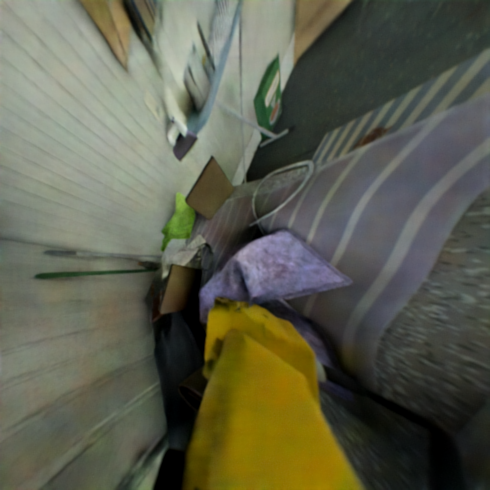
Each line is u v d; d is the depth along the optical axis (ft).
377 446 0.353
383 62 2.888
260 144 4.580
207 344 0.265
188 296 0.896
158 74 2.557
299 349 0.201
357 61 3.210
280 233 0.553
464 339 0.315
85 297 1.552
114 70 2.253
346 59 3.387
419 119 2.315
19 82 1.895
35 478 0.664
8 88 1.873
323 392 0.412
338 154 2.850
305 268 0.476
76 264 2.145
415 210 0.379
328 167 0.538
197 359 0.726
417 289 0.350
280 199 0.649
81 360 1.003
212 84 2.154
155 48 2.466
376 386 0.359
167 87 2.678
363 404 0.365
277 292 0.469
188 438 0.667
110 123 2.351
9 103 1.893
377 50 3.024
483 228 0.332
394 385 0.346
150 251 3.608
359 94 2.973
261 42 3.641
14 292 1.353
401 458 0.337
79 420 0.790
